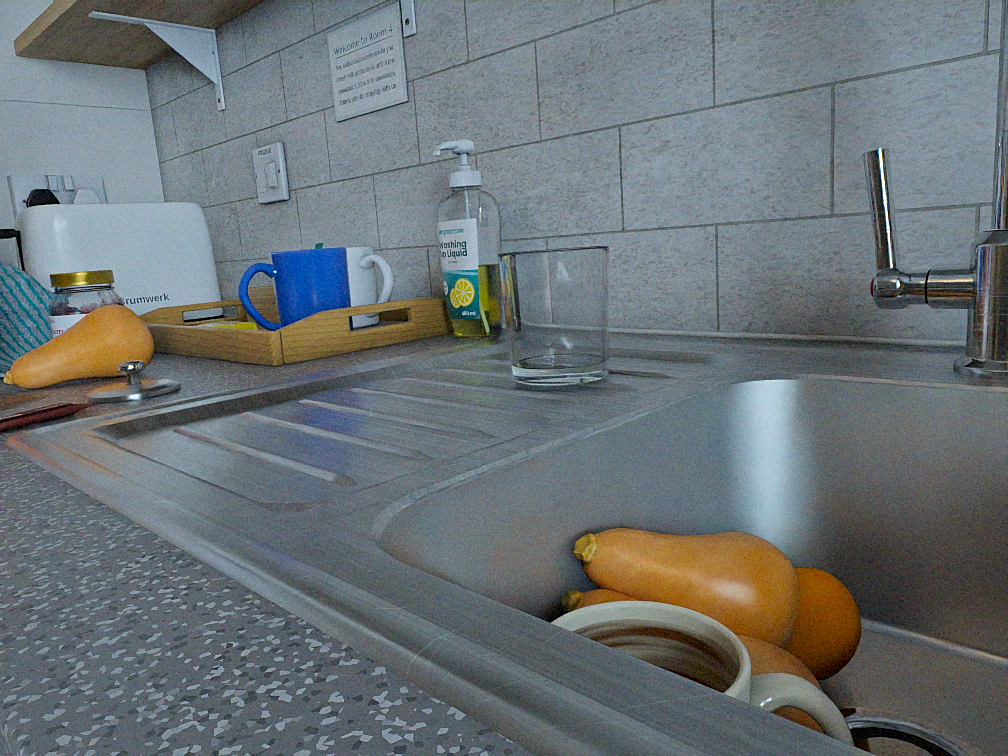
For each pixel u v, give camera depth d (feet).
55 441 1.417
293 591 0.698
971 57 1.656
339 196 3.451
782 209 2.014
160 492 1.048
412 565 0.953
